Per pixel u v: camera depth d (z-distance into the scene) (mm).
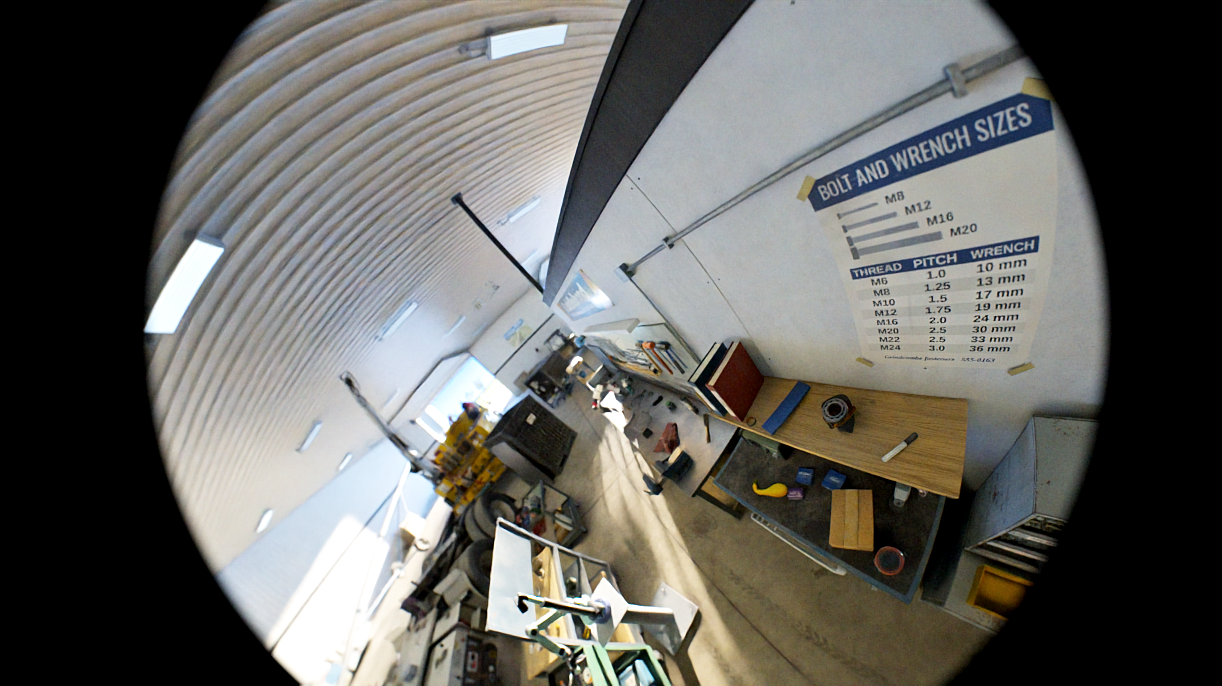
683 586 1302
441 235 3942
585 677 553
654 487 1365
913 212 231
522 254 9593
